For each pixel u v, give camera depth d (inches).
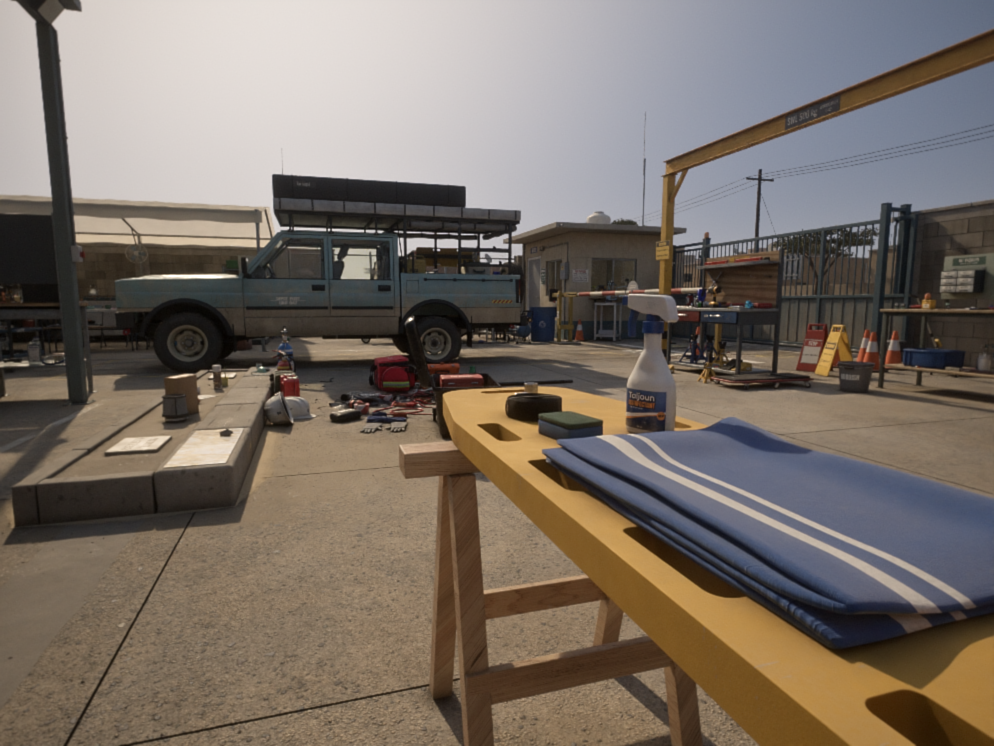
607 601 52.26
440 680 49.24
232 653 56.28
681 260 540.15
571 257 527.62
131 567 74.59
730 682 14.10
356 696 50.13
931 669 13.18
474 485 39.95
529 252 623.45
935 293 326.27
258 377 210.83
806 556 16.16
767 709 12.95
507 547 80.78
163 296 275.50
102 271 525.11
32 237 194.05
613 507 23.33
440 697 49.96
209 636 59.15
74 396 194.87
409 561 76.37
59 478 91.15
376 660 55.19
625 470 24.30
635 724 46.81
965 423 164.70
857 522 20.14
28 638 58.76
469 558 39.22
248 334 290.36
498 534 85.32
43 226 194.60
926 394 216.99
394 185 301.11
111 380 255.62
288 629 60.43
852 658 13.59
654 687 51.32
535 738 45.30
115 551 79.38
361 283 302.84
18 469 118.58
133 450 109.10
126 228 511.32
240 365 317.78
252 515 92.92
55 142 184.83
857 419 170.32
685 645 15.79
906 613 14.36
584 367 308.75
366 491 104.82
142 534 85.25
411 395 211.22
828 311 382.51
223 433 117.13
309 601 66.11
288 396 179.20
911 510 21.18
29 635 59.29
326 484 108.86
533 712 48.18
